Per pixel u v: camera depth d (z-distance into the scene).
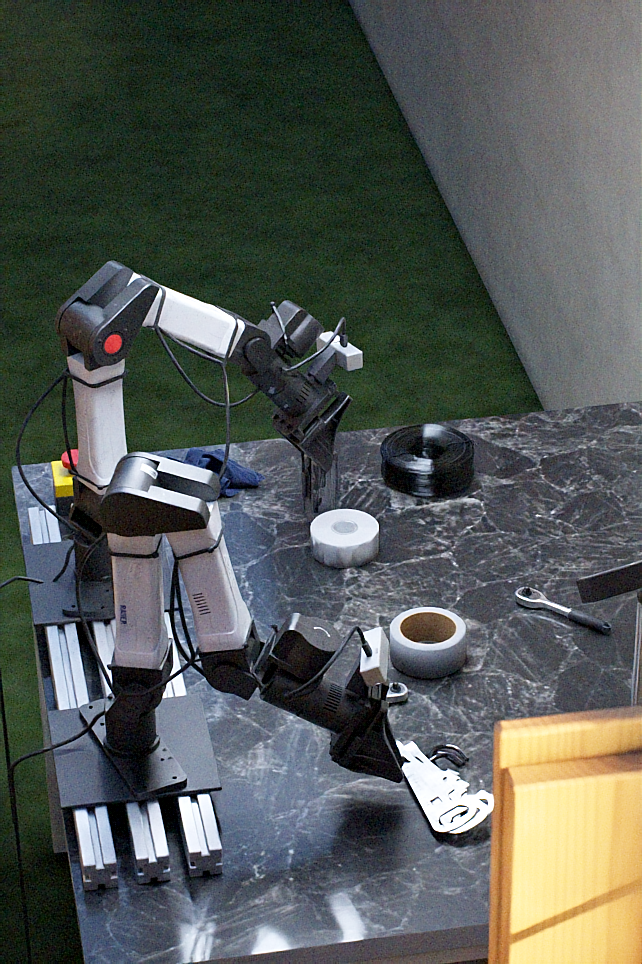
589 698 3.336
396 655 3.385
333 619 3.499
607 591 2.758
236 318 3.439
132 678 3.090
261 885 3.033
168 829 3.124
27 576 3.518
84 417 3.370
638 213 4.559
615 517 3.705
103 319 3.287
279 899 3.012
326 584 3.571
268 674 3.084
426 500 3.753
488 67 5.672
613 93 4.646
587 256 4.944
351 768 3.107
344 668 3.401
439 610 3.428
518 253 5.558
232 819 3.138
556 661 3.407
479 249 5.965
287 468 3.836
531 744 1.244
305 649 3.031
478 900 3.004
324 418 3.583
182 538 2.968
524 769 1.246
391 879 3.038
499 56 5.533
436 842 3.095
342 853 3.080
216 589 3.009
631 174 4.563
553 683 3.365
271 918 2.983
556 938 1.290
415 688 3.361
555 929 1.287
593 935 1.293
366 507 3.740
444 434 3.824
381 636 3.085
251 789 3.187
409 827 3.120
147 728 3.144
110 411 3.371
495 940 1.309
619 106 4.612
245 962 2.937
